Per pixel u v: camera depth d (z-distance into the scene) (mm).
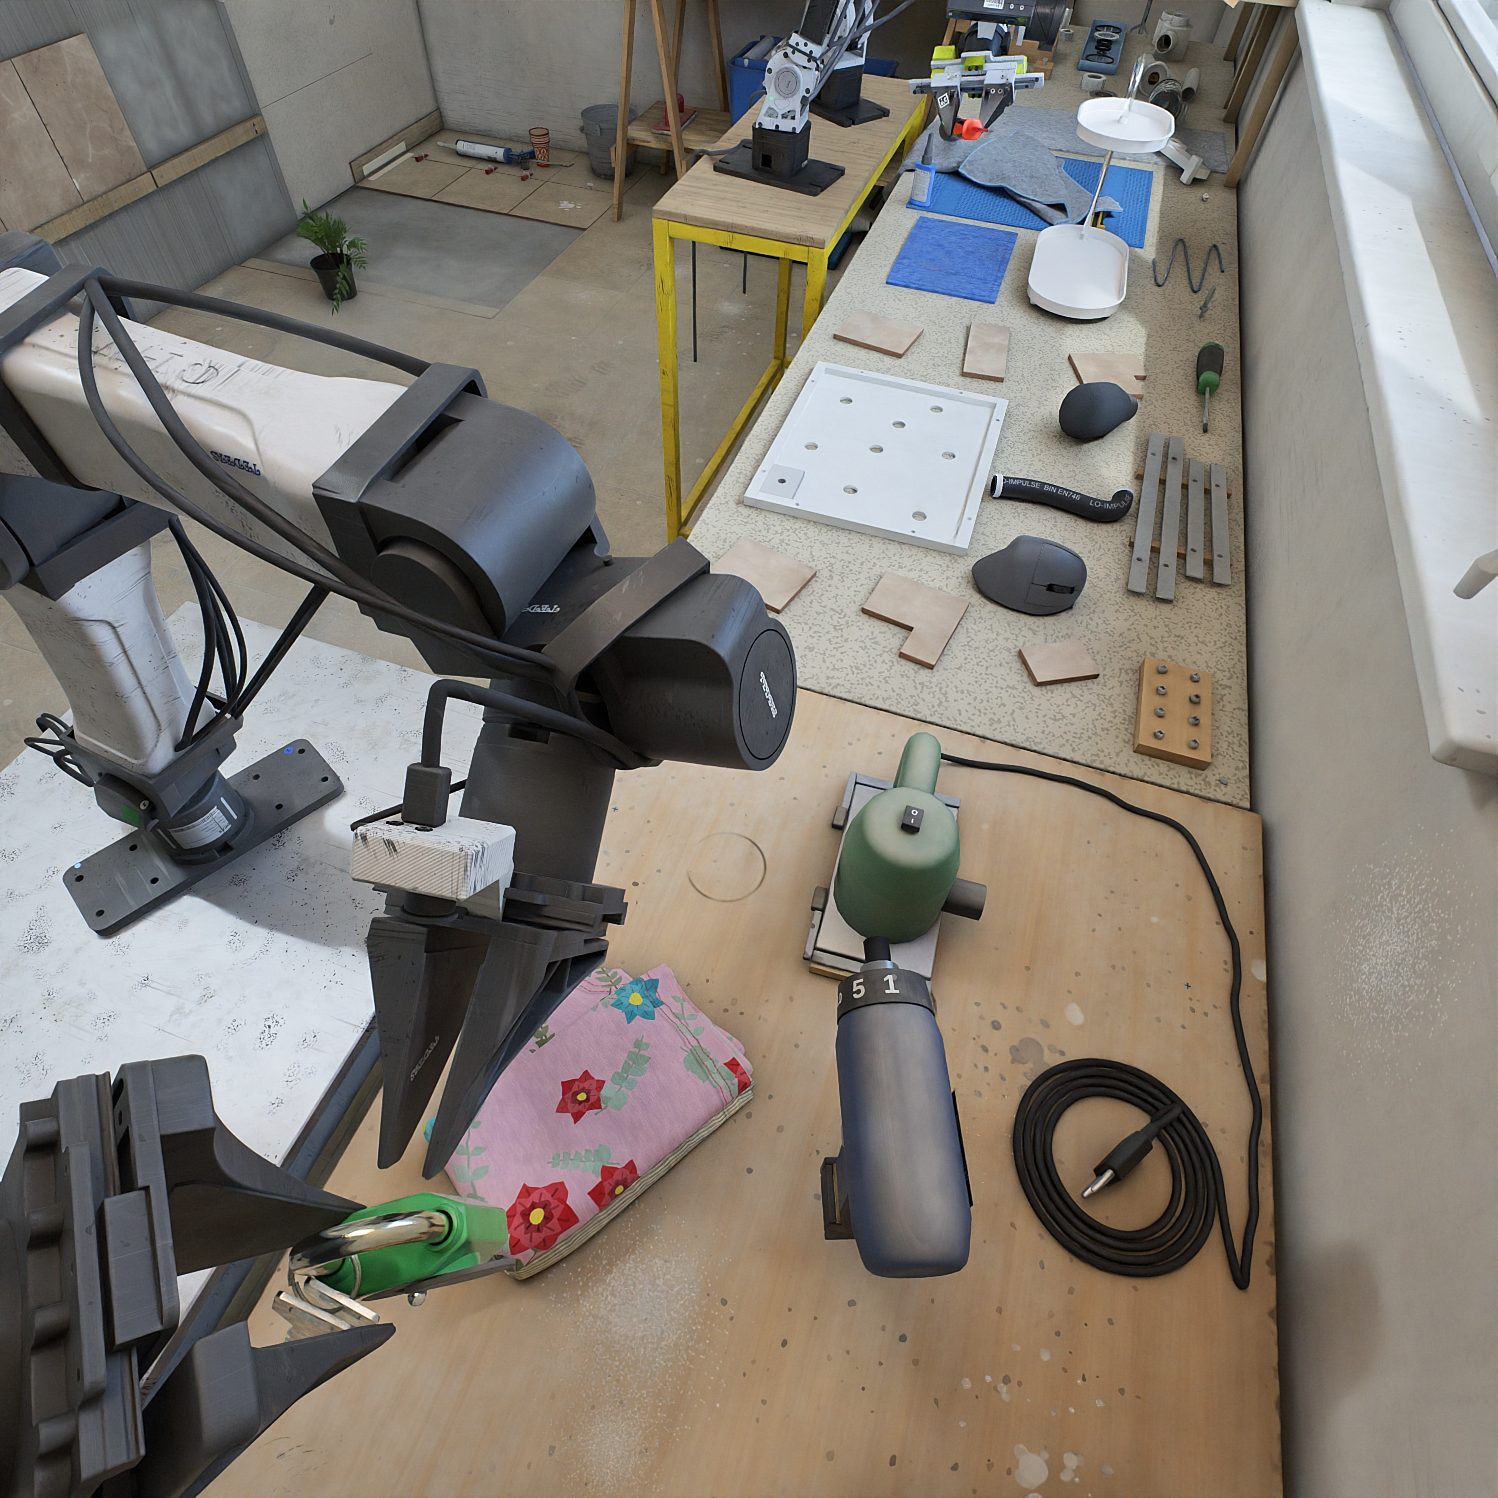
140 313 2729
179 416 294
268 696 794
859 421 1158
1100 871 735
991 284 1408
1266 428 1114
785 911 703
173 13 2573
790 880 720
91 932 651
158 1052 600
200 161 2758
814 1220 569
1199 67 2152
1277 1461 502
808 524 1031
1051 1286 551
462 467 285
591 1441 497
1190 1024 657
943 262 1450
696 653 292
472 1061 288
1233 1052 645
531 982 292
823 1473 492
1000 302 1381
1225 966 687
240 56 2811
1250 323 1342
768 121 1500
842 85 1742
